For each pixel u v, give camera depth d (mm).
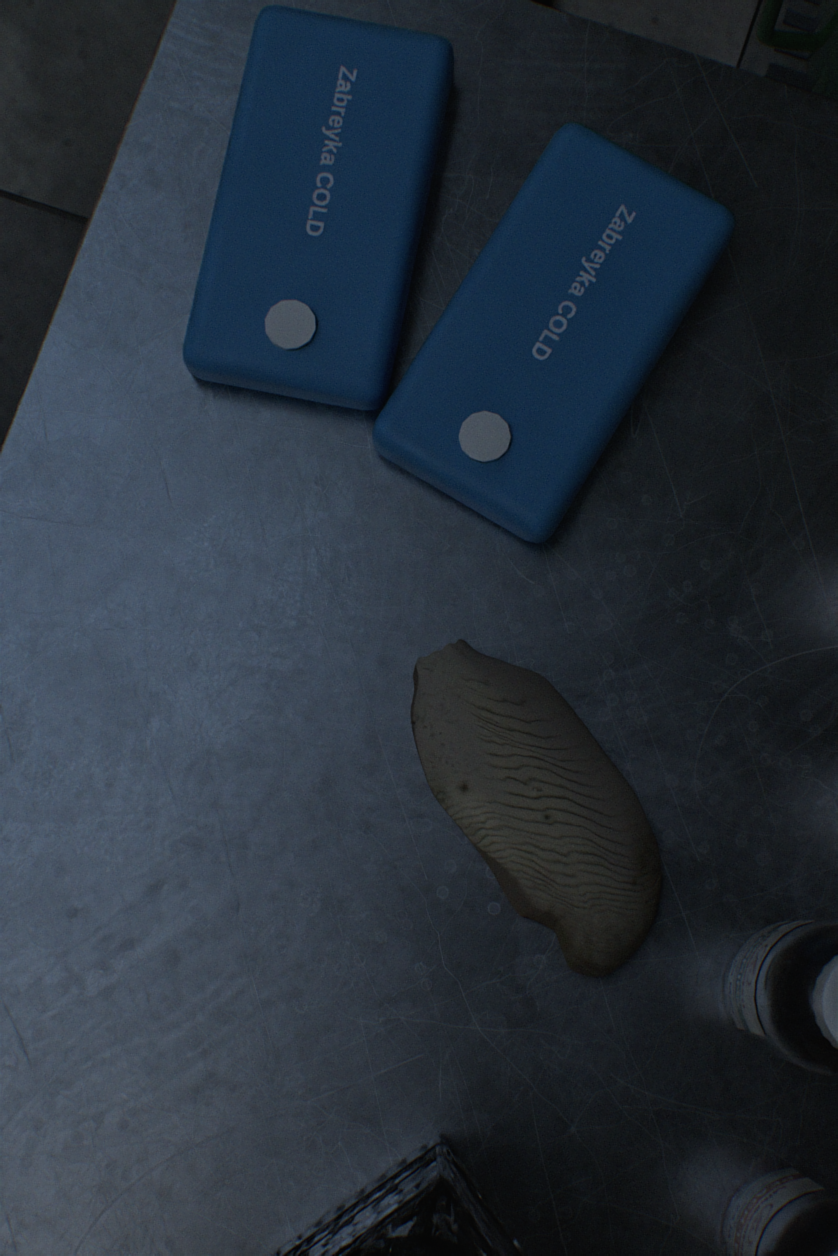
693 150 899
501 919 847
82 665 864
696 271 861
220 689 863
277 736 859
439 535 873
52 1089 837
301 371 854
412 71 874
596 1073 837
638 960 844
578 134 870
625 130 901
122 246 893
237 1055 839
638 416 881
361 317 857
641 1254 826
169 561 871
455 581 870
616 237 862
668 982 843
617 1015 841
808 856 851
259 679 863
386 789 856
